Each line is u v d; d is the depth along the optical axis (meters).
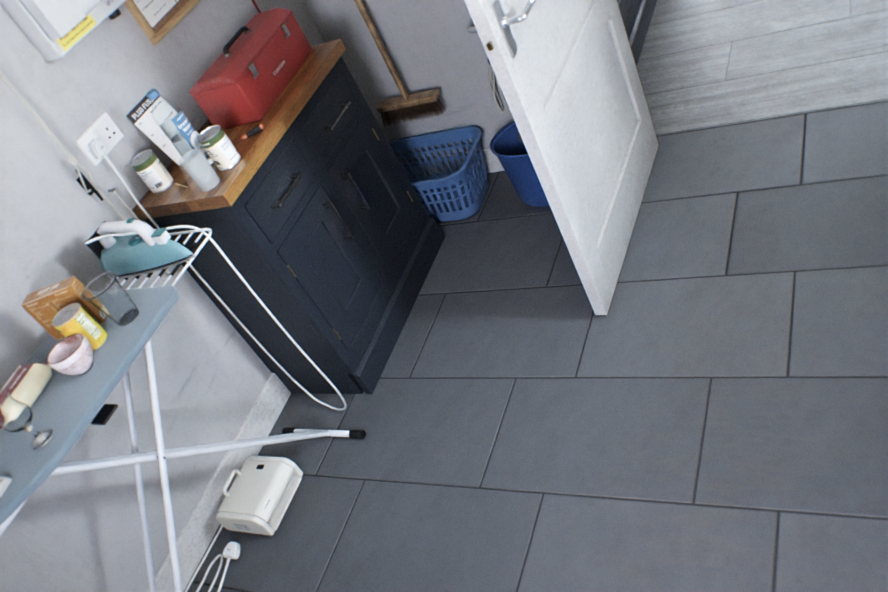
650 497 2.079
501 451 2.385
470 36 3.043
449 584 2.139
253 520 2.455
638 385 2.351
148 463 2.431
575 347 2.560
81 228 2.275
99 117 2.342
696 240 2.679
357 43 3.233
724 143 2.981
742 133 2.979
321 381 2.842
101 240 2.162
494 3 1.969
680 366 2.338
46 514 2.141
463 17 2.993
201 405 2.621
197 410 2.606
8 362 2.072
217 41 2.766
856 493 1.871
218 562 2.531
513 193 3.310
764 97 3.079
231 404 2.736
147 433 2.433
